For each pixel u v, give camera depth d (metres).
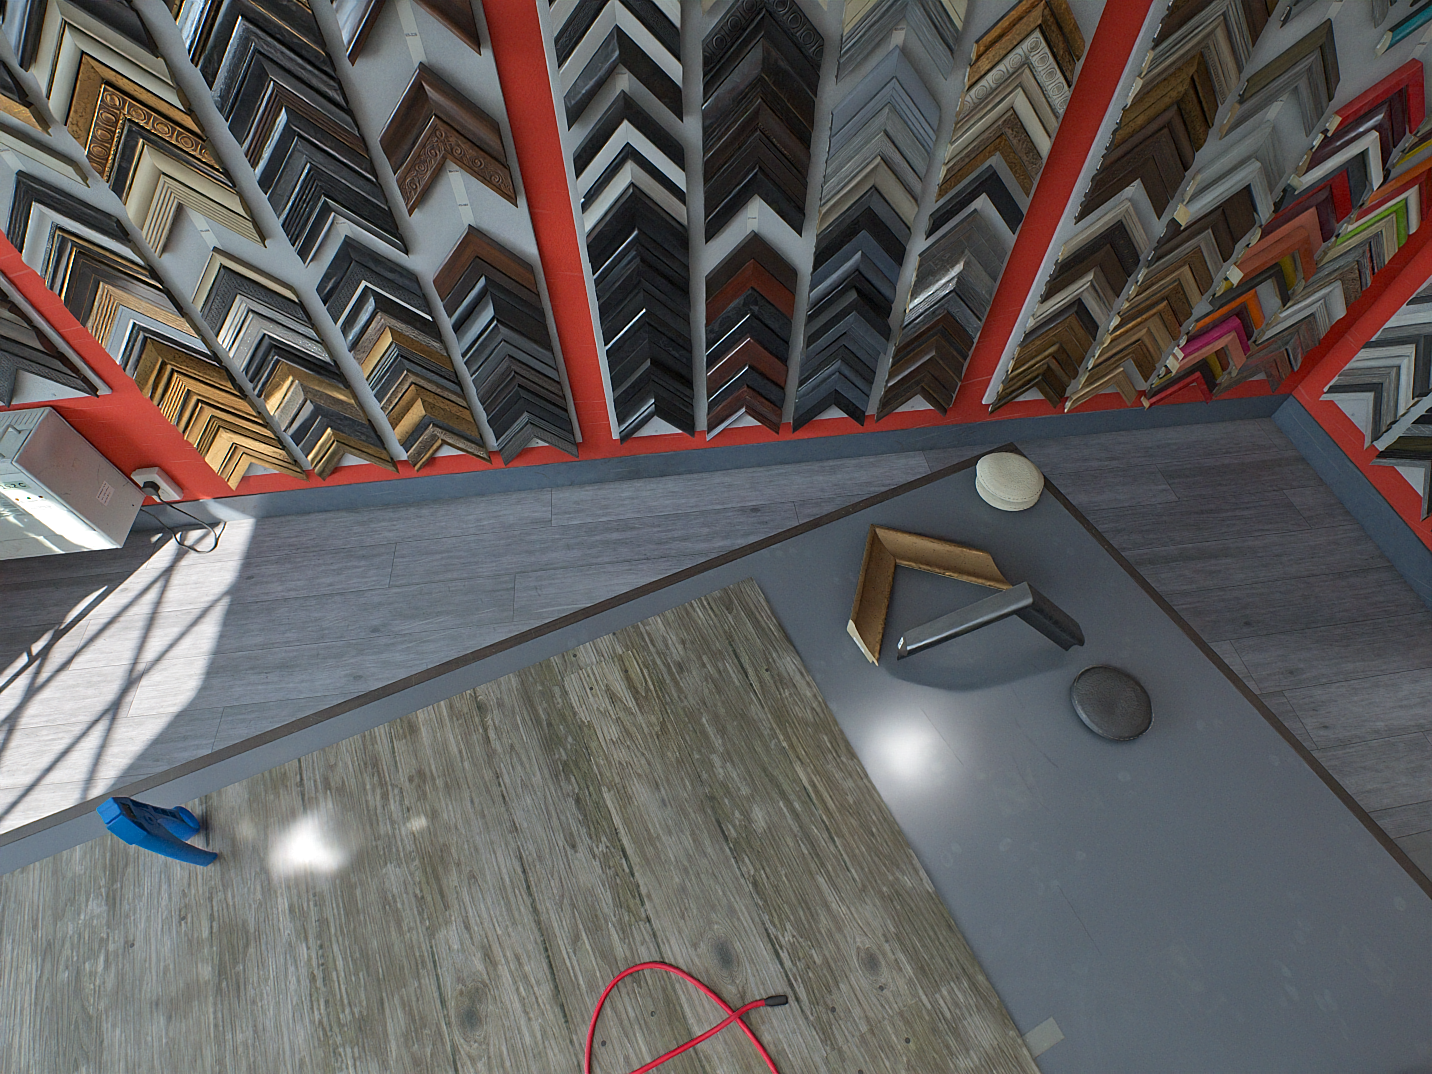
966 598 0.887
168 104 1.113
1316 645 1.775
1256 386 2.147
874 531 0.917
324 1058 0.602
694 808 0.732
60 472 1.619
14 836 0.714
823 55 1.212
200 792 0.744
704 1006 0.626
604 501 2.081
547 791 0.744
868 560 0.889
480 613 1.852
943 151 1.385
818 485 2.113
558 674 0.826
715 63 1.184
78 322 1.450
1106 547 0.933
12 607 1.867
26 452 1.530
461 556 1.963
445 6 1.060
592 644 0.849
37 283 1.365
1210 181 1.486
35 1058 0.597
